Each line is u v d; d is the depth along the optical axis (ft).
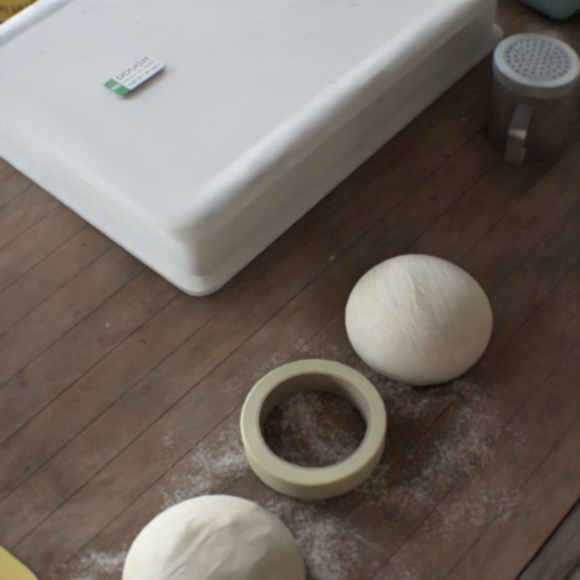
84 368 2.361
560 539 2.004
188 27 2.751
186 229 2.248
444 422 2.212
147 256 2.546
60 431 2.249
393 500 2.094
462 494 2.092
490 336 2.356
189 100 2.541
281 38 2.691
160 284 2.516
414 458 2.157
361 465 2.064
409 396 2.262
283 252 2.562
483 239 2.554
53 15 2.841
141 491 2.140
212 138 2.441
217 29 2.736
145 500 2.126
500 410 2.222
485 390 2.259
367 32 2.690
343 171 2.707
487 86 2.948
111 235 2.611
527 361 2.303
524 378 2.273
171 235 2.276
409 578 1.975
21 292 2.525
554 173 2.697
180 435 2.229
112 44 2.723
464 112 2.875
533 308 2.402
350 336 2.303
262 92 2.544
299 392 2.280
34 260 2.594
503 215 2.605
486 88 2.942
